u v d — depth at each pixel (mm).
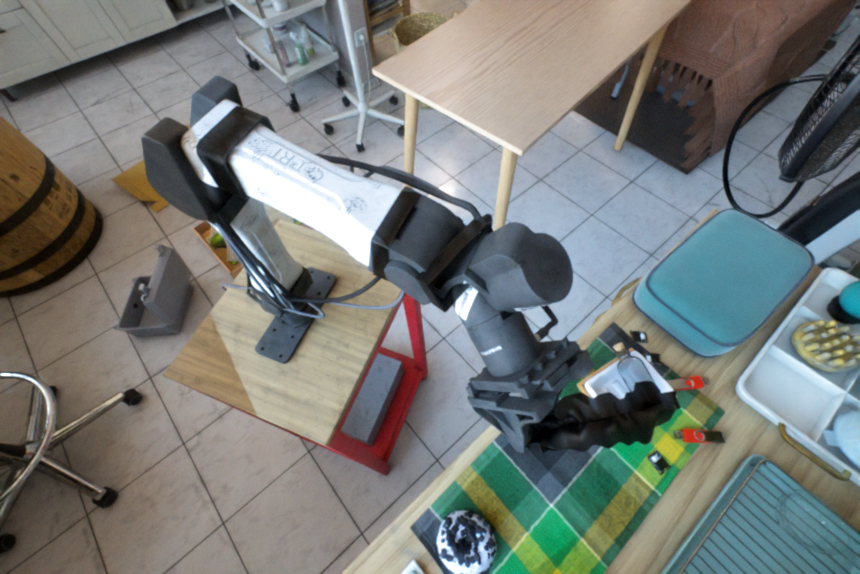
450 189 1977
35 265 1651
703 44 1629
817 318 684
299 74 2186
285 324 720
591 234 1806
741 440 607
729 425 618
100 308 1683
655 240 1777
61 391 1504
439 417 1409
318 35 2439
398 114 2292
